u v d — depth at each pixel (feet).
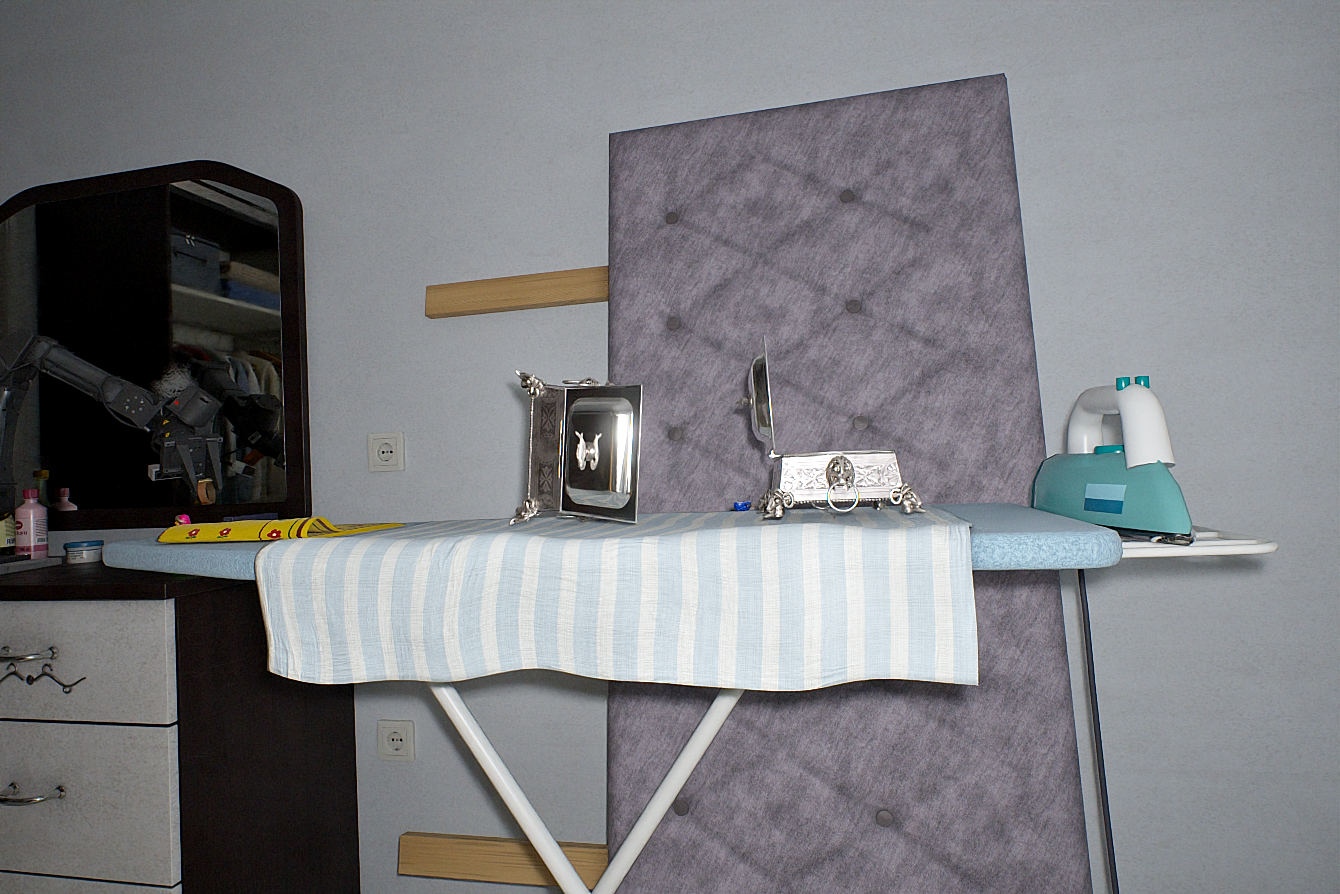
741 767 3.921
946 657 1.967
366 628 2.286
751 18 4.818
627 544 2.150
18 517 5.560
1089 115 4.362
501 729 5.101
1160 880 4.200
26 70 6.153
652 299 4.478
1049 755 3.592
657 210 4.601
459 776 5.163
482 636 2.209
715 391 4.291
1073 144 4.378
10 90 6.186
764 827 3.840
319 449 5.463
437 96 5.309
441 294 5.117
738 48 4.833
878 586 1.998
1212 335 4.198
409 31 5.369
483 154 5.220
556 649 2.170
